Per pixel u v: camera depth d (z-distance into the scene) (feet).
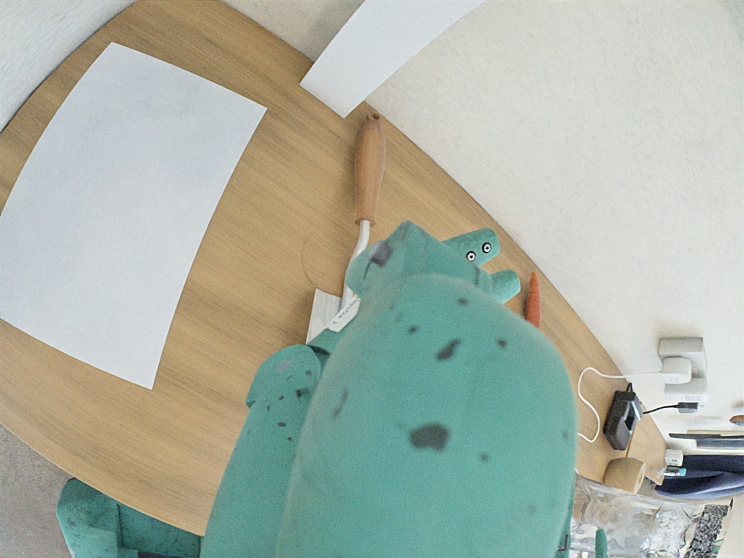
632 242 1.073
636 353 1.721
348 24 0.706
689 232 0.869
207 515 0.712
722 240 0.789
